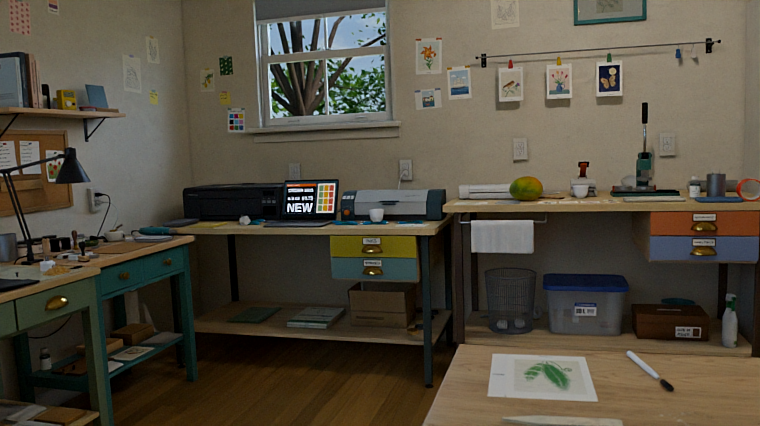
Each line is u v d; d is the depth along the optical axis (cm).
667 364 94.1
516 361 98.4
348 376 304.4
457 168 340.6
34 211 265.7
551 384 88.4
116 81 320.3
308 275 373.5
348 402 273.1
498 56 319.4
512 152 331.2
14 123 257.6
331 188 314.5
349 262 284.5
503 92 321.2
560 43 317.9
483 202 281.5
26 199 262.2
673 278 315.4
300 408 268.5
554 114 322.8
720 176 253.5
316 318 325.8
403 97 344.5
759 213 238.6
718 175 253.6
